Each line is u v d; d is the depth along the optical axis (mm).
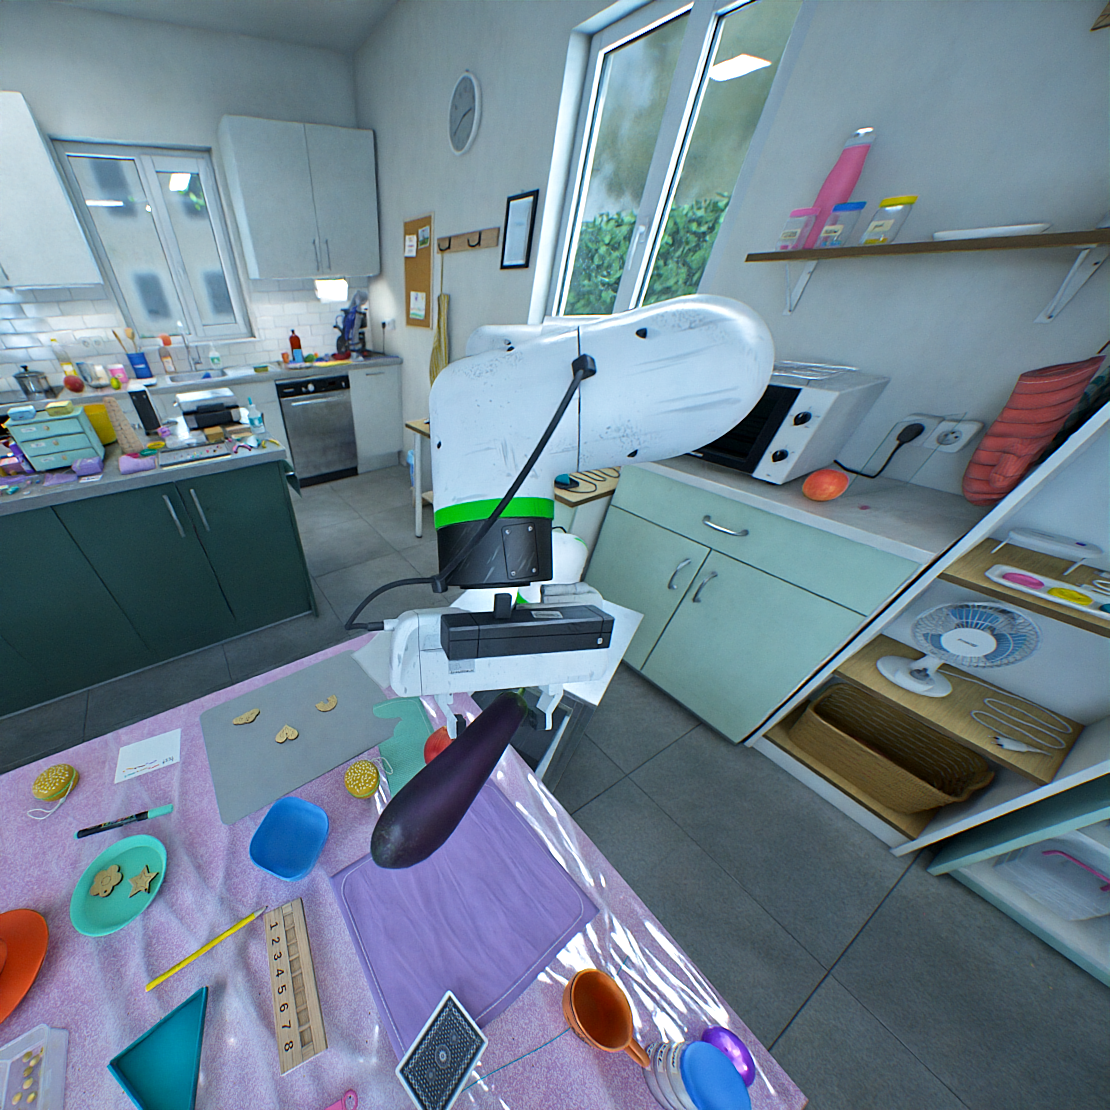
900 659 1142
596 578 1685
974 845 1078
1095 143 773
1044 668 1014
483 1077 402
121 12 2070
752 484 1134
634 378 247
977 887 1095
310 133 2428
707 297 240
